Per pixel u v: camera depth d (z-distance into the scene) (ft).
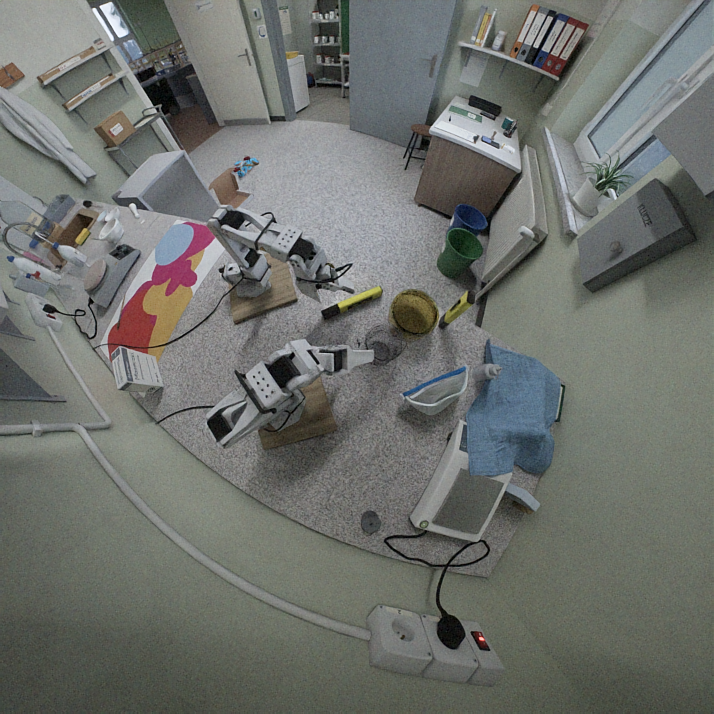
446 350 1.663
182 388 1.634
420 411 1.567
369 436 1.537
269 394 0.834
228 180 5.196
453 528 1.173
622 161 1.430
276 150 6.655
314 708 0.251
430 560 1.270
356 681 0.355
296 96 6.788
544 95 2.868
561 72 2.203
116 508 0.601
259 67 4.838
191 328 1.754
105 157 4.175
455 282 5.040
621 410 0.890
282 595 0.680
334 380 1.632
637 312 0.923
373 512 1.370
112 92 3.050
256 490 1.449
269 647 0.404
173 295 1.840
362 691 0.323
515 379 1.588
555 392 1.480
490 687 0.339
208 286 1.845
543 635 0.545
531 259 2.956
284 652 0.404
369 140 6.682
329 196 5.778
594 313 1.401
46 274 1.829
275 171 6.238
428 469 1.466
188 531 0.784
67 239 2.594
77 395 1.007
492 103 3.757
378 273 5.107
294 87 6.291
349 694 0.308
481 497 1.183
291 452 1.519
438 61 3.063
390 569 1.173
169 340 1.736
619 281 1.131
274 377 0.858
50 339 1.198
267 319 1.749
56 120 2.343
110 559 0.396
